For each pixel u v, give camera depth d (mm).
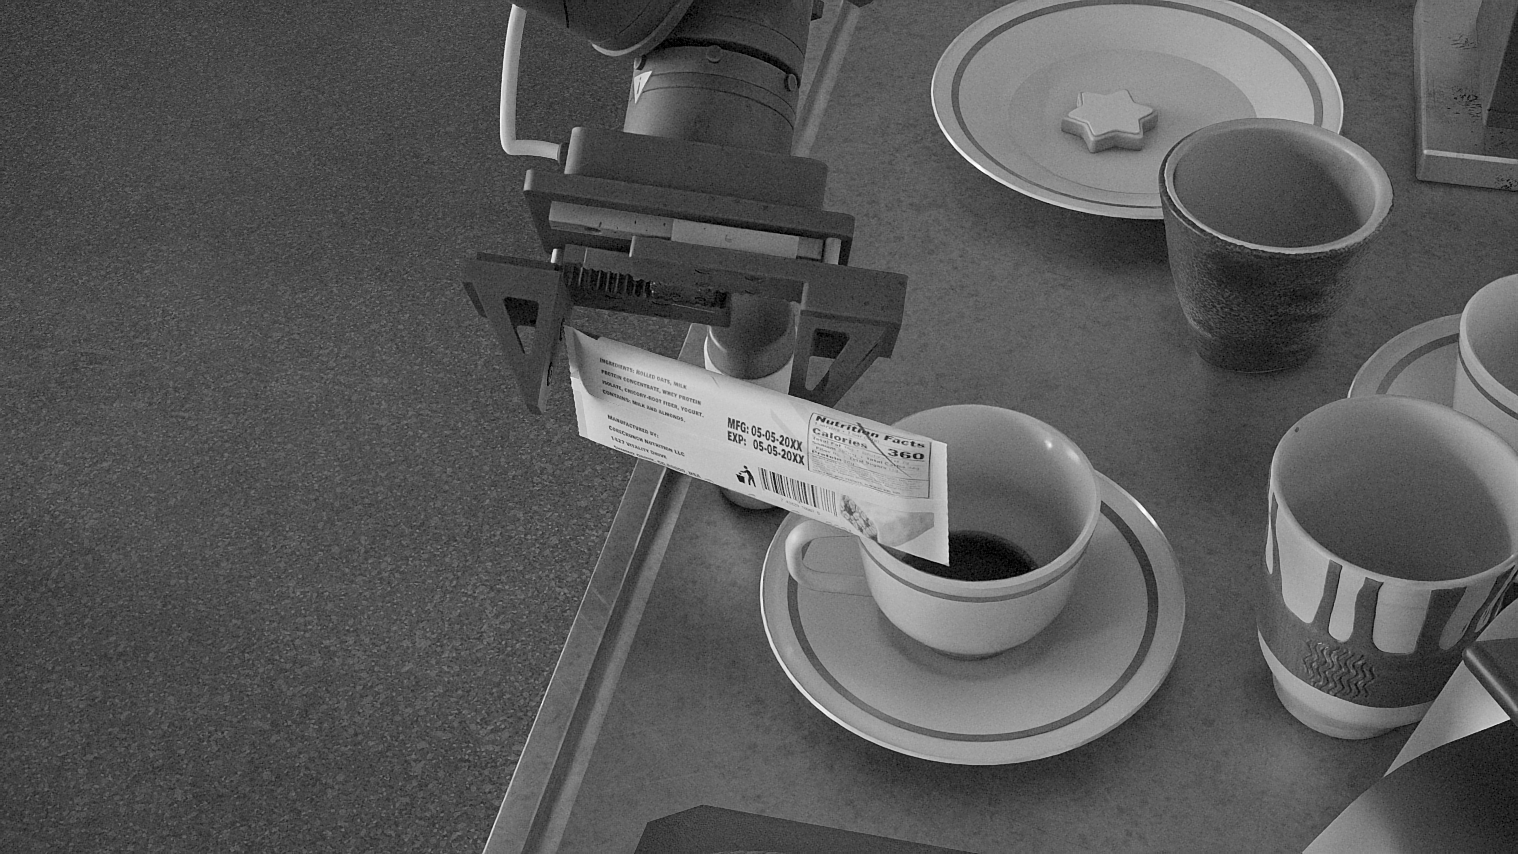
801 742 596
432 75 2430
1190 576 638
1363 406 559
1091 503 576
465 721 1653
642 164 563
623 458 1886
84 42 2545
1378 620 520
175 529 1847
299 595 1774
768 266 553
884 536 538
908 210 797
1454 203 781
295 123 2366
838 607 622
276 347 2044
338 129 2350
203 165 2309
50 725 1673
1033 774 582
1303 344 694
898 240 782
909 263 771
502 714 1656
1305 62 833
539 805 566
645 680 618
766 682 614
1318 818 564
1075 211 790
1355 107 835
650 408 575
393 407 1961
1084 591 623
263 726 1660
